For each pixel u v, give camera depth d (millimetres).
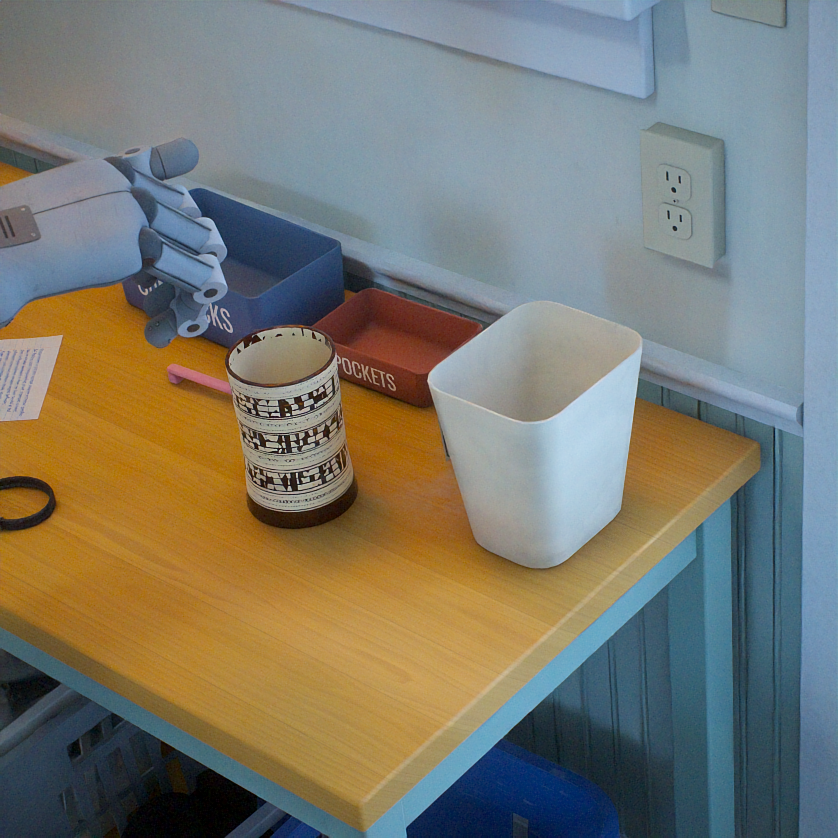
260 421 1782
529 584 1747
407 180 2069
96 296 2204
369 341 2075
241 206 2174
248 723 1640
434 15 1904
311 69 2081
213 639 1727
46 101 2417
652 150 1799
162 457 1949
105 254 1459
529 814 2269
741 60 1720
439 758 1622
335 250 2078
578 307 1997
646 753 2270
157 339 1572
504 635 1697
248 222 2178
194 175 2298
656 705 2216
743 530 1996
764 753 2139
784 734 2102
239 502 1880
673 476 1851
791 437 1889
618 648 2211
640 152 1810
